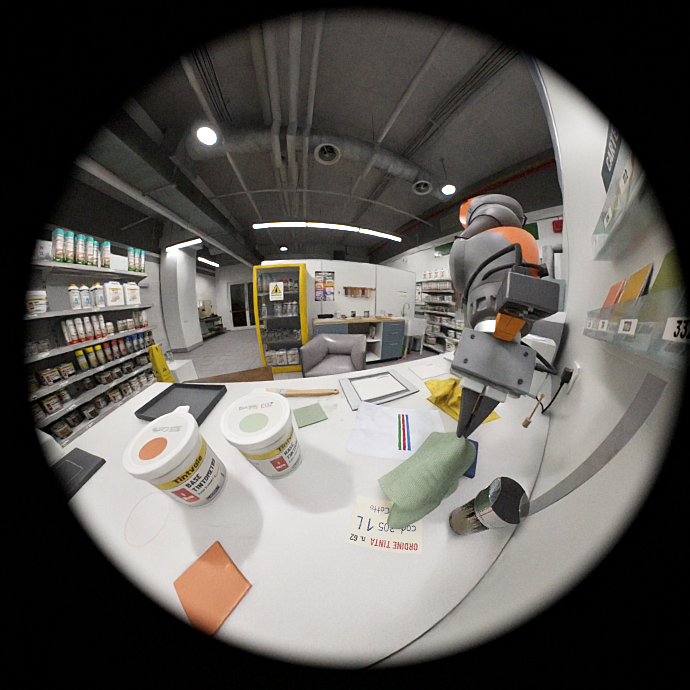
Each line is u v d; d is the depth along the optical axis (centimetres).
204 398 27.8
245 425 13.3
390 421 30.4
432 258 331.1
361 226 318.1
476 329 13.9
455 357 13.5
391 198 271.0
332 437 25.8
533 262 8.1
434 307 326.2
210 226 149.9
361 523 9.3
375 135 92.0
